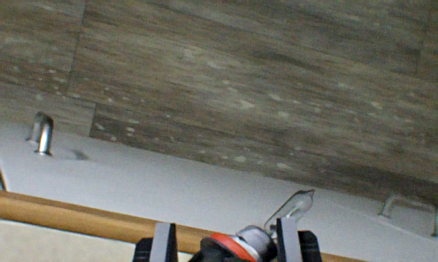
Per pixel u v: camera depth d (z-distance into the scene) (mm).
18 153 755
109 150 1081
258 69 1447
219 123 1434
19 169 633
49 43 1341
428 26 1535
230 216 655
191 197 730
